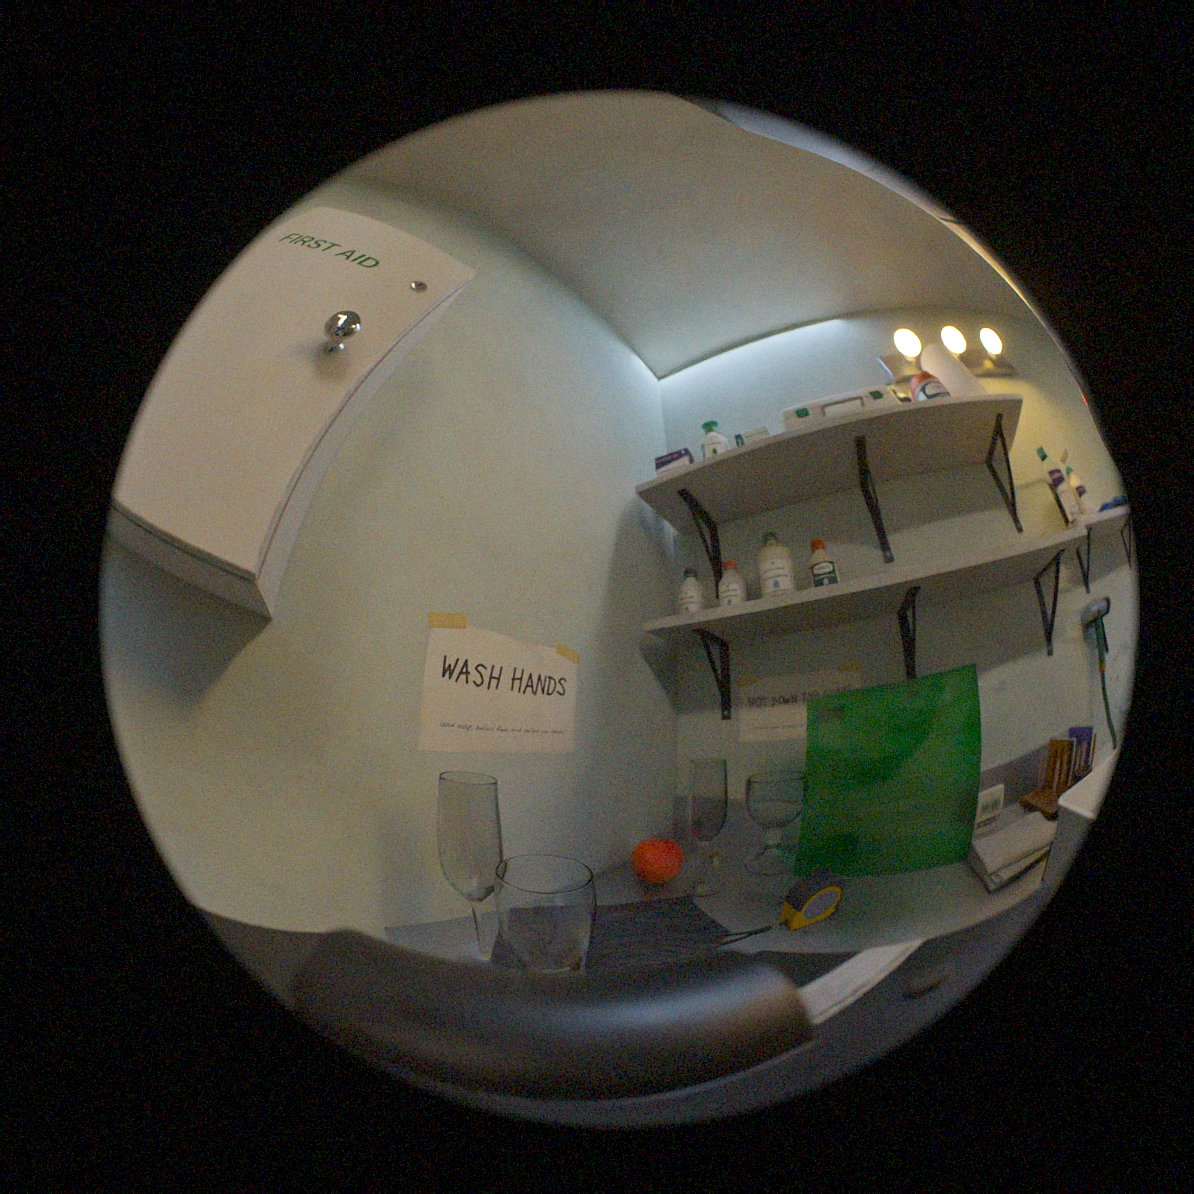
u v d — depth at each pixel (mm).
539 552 491
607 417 735
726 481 645
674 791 678
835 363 670
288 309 69
